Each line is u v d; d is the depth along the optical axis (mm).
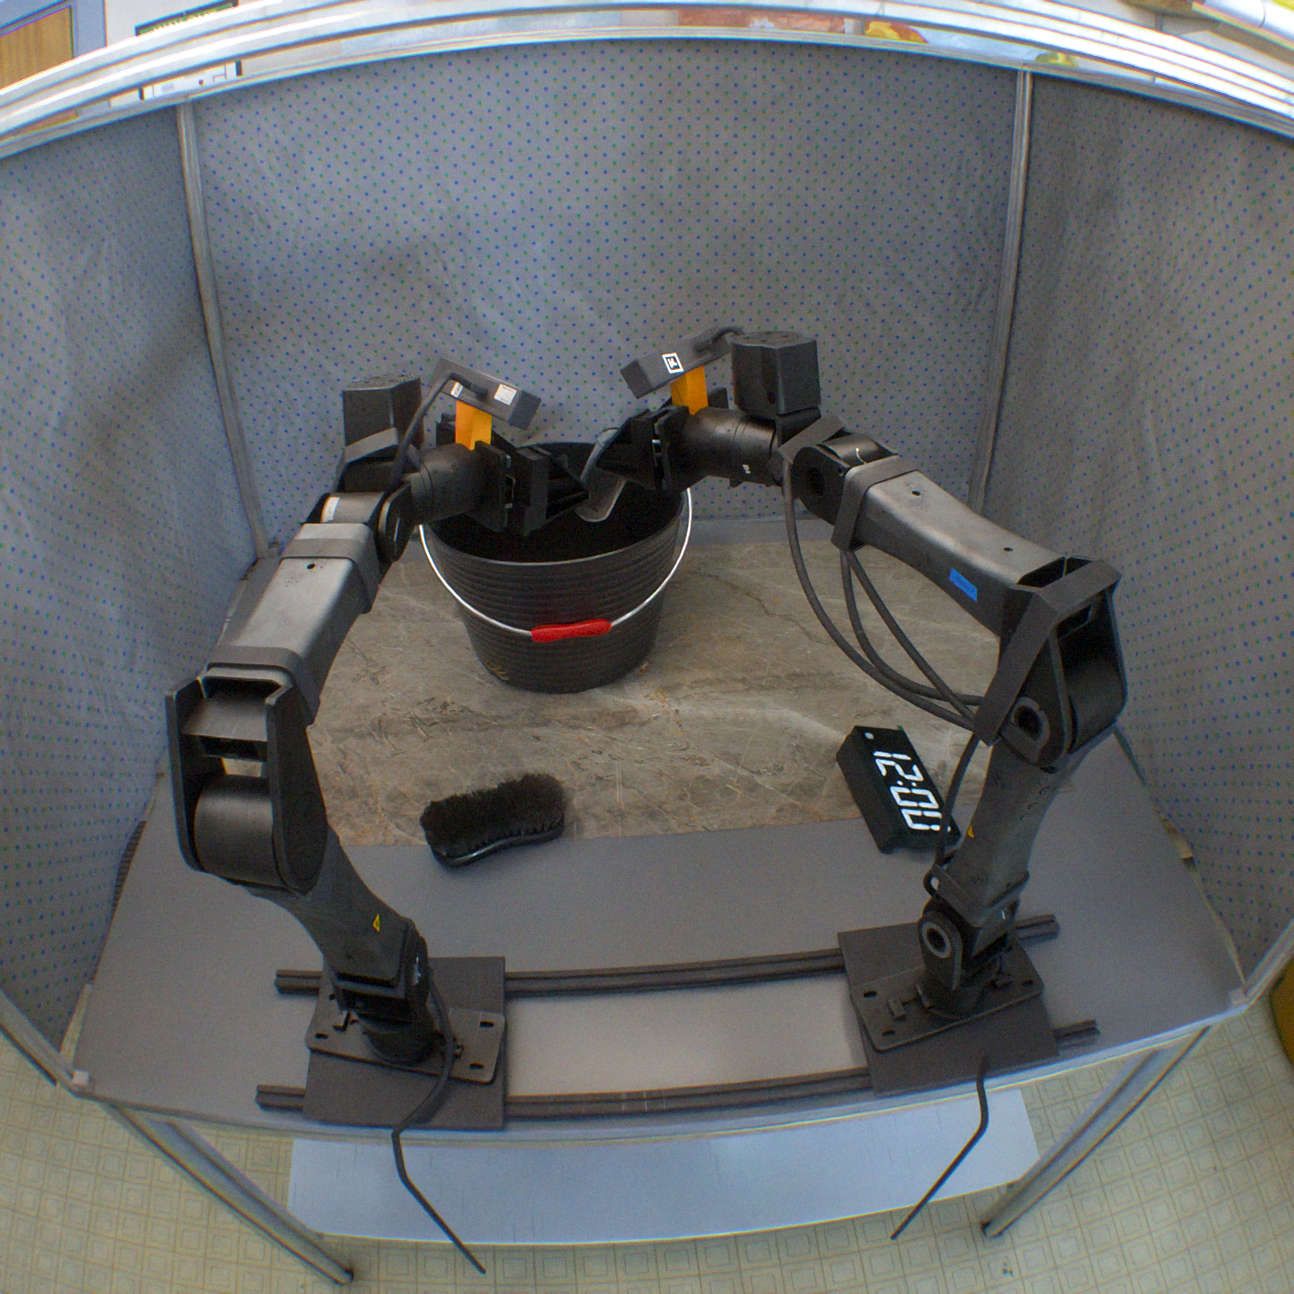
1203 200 791
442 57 1066
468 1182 1263
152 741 1087
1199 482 913
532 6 244
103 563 963
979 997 770
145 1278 1183
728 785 1085
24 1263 1121
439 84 1092
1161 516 1001
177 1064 755
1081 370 1160
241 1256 1274
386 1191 1236
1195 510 929
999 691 577
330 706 1199
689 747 1137
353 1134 735
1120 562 1105
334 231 1206
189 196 1109
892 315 1372
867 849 1002
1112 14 1316
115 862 949
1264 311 740
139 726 1054
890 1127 1335
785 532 1544
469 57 1070
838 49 1098
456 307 1309
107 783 951
